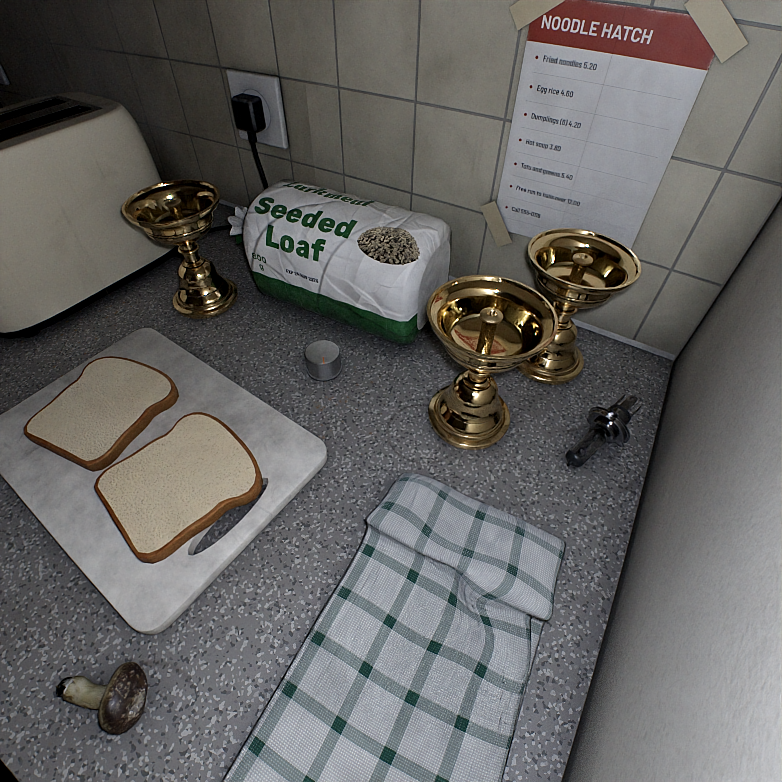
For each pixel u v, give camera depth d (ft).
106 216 1.674
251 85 1.772
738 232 1.266
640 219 1.384
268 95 1.763
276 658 0.984
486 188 1.589
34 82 2.563
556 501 1.248
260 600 1.066
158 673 0.957
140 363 1.476
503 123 1.415
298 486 1.238
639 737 0.668
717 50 1.032
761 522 0.619
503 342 1.210
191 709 0.915
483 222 1.682
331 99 1.669
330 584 1.094
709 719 0.526
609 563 1.132
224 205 2.374
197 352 1.626
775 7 0.934
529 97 1.322
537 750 0.876
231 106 1.934
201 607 1.052
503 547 1.054
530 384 1.540
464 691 0.909
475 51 1.318
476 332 1.235
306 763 0.834
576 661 0.984
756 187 1.174
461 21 1.284
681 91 1.125
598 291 1.199
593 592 1.085
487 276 1.222
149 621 0.995
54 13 2.101
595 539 1.175
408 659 0.963
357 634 0.984
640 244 1.437
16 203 1.415
